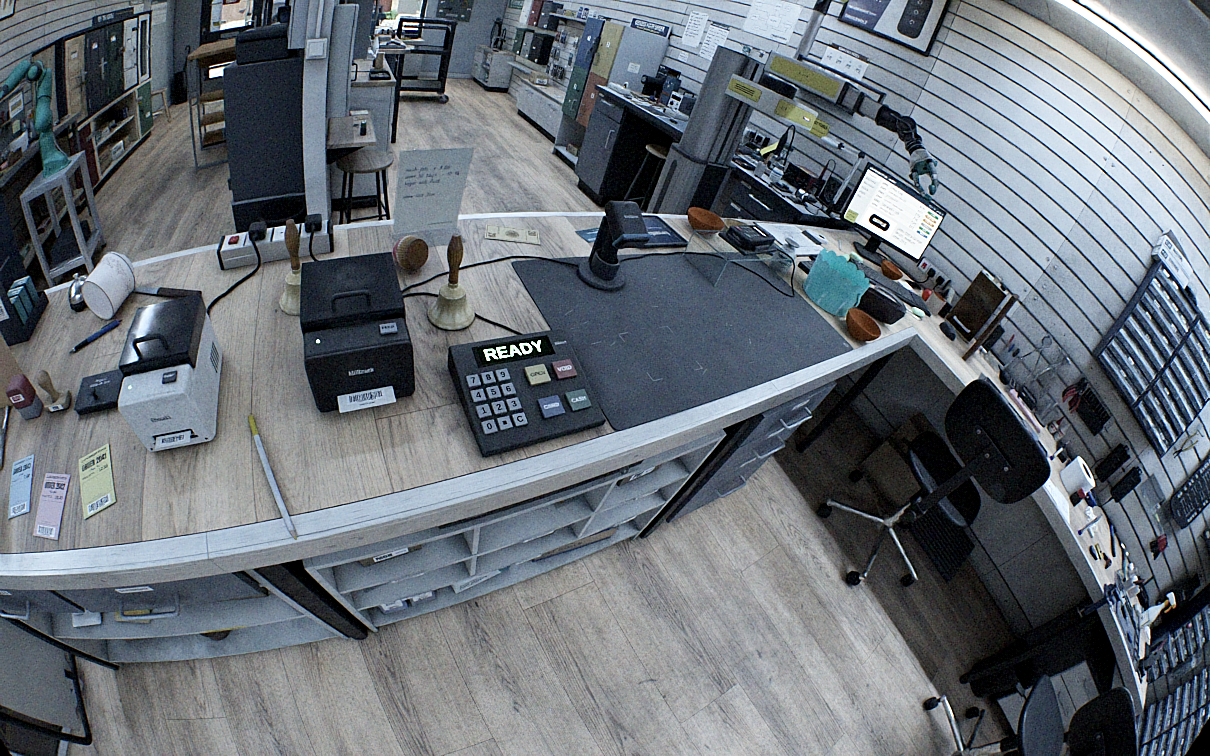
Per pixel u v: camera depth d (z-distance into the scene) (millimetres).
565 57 4122
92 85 1164
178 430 368
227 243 619
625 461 649
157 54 2438
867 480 1730
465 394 569
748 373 827
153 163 2191
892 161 1765
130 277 473
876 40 1587
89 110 1247
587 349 747
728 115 1545
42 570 154
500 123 4256
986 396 951
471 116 4249
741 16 2258
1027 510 1333
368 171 1805
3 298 221
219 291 589
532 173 3358
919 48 1401
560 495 739
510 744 808
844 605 1335
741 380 805
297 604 585
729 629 1201
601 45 2870
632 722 925
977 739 837
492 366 609
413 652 923
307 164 1474
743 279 1122
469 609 1065
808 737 928
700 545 1418
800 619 1267
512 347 639
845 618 1293
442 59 4436
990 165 1319
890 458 1775
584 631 1107
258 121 1421
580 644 1075
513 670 970
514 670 971
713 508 1547
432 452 528
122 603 288
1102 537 800
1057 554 1141
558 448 590
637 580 1270
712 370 802
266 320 585
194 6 2598
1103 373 980
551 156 3789
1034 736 451
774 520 1570
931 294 1543
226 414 451
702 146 1643
